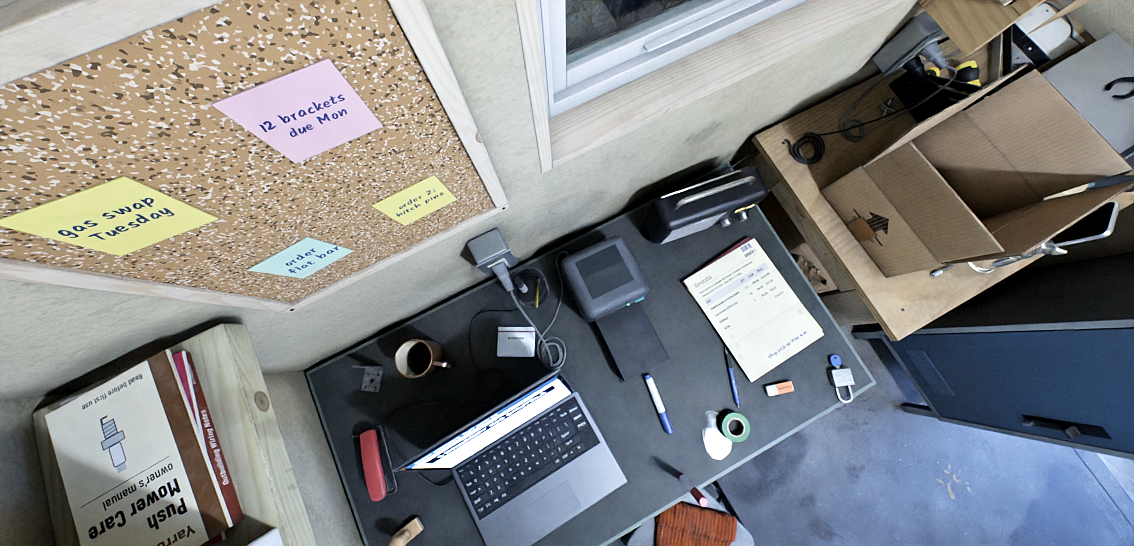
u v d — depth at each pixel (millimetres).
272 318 576
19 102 189
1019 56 934
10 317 327
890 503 1494
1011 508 1490
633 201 968
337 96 271
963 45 634
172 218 298
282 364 799
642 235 963
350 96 276
